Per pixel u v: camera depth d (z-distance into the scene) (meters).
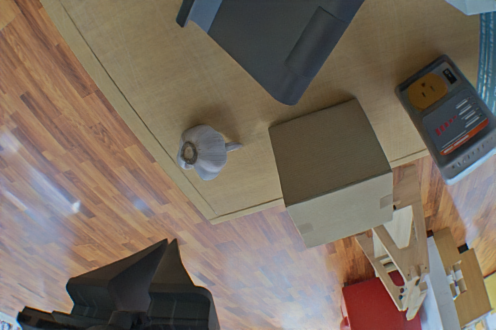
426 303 2.557
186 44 0.302
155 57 0.306
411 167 1.858
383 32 0.316
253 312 3.368
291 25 0.223
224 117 0.372
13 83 1.109
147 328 0.141
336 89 0.364
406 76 0.360
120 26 0.276
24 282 2.477
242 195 0.477
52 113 1.266
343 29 0.212
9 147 1.344
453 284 2.325
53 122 1.300
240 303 3.097
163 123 0.366
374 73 0.353
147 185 1.678
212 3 0.262
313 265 2.649
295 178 0.335
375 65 0.345
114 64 0.303
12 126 1.262
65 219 1.807
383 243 1.654
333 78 0.352
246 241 2.205
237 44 0.257
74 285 0.152
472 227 2.812
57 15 0.250
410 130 0.428
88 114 1.308
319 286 3.047
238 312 3.308
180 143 0.363
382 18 0.303
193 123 0.372
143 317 0.152
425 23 0.309
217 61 0.320
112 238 2.002
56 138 1.366
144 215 1.860
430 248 2.491
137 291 0.180
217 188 0.459
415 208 1.703
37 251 2.060
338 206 0.333
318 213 0.338
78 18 0.259
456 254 2.451
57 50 1.067
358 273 2.973
